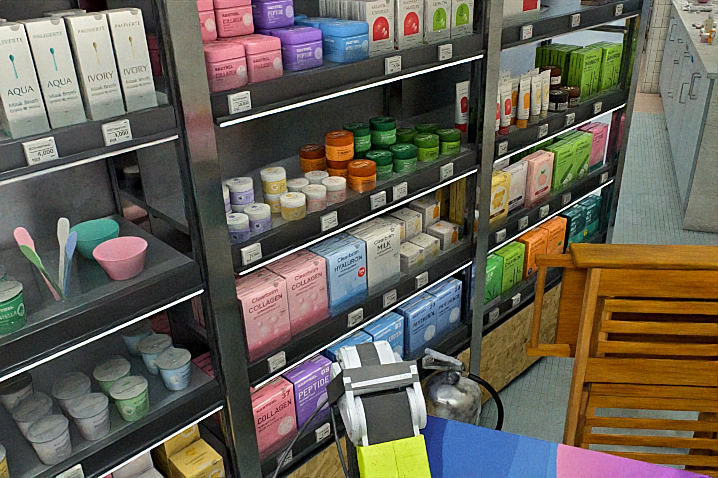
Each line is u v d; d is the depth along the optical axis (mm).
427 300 2008
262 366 1549
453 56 1695
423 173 1757
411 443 656
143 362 1546
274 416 1653
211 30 1305
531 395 2516
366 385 661
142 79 1139
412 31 1591
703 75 3615
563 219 2494
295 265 1595
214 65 1228
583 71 2271
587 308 1652
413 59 1591
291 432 1722
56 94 1050
